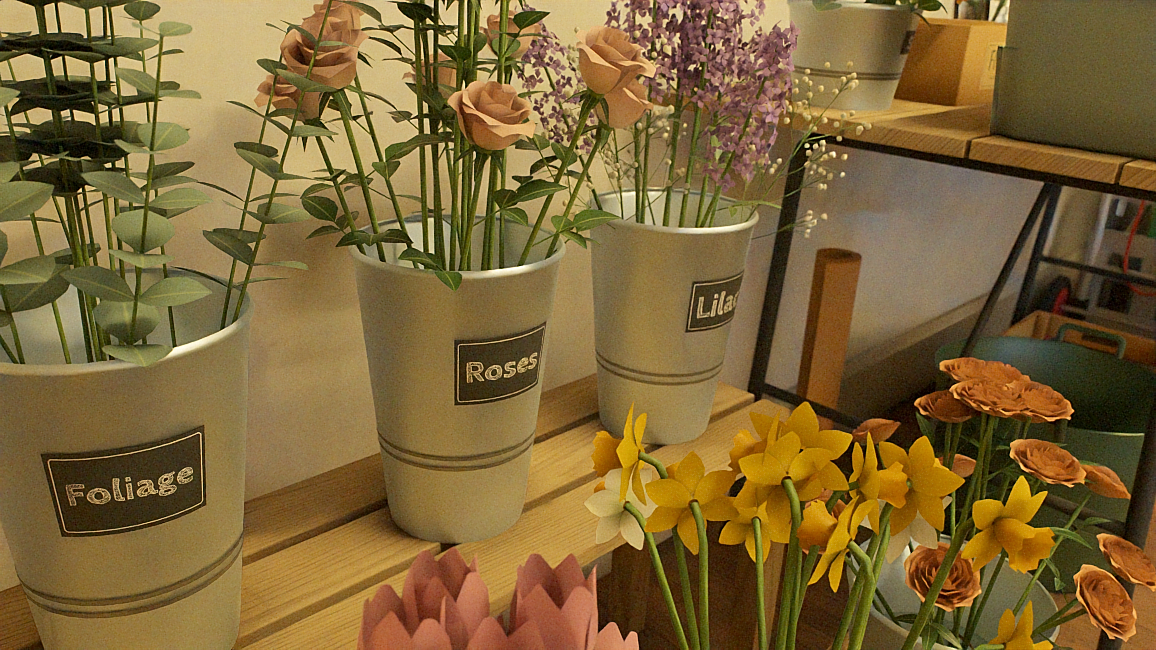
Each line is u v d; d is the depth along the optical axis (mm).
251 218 886
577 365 1298
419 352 728
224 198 861
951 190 2051
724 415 1098
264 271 911
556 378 1273
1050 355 1681
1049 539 524
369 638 376
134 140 563
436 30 691
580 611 400
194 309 669
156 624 600
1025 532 519
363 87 931
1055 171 875
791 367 1753
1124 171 833
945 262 2144
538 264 726
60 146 538
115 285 503
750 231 941
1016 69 915
